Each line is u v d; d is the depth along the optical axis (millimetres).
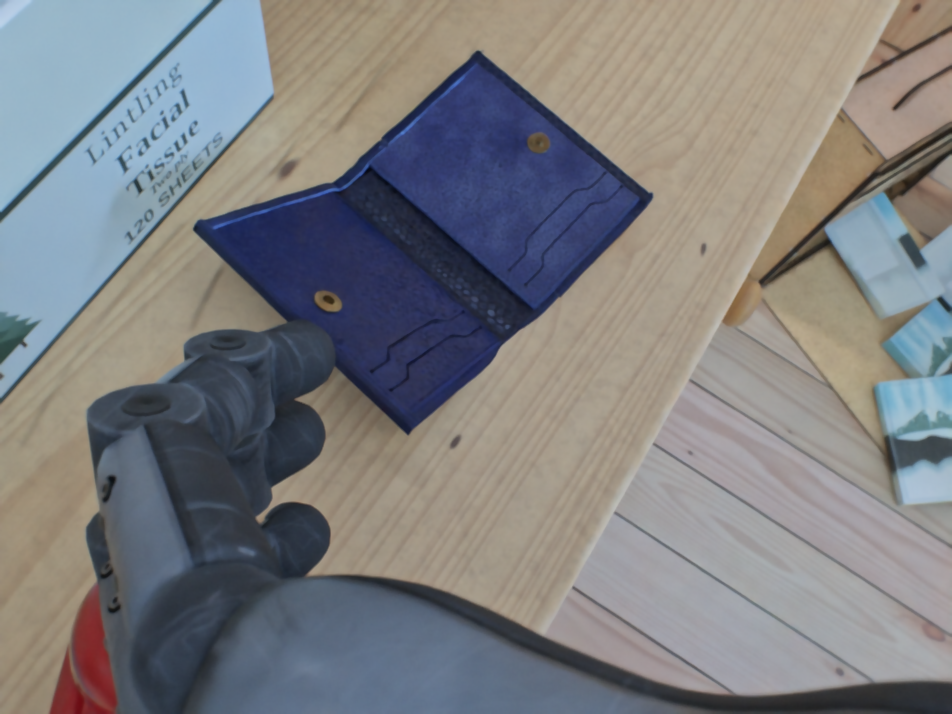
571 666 70
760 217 414
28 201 275
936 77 1098
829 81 454
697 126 429
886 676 1253
